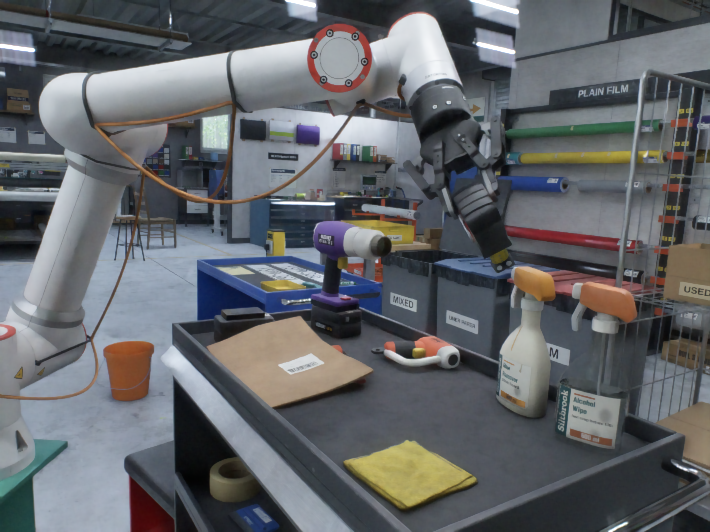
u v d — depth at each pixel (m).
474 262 3.050
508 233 5.497
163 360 1.222
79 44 11.148
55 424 2.686
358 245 1.225
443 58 0.736
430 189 0.692
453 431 0.838
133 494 1.723
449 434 0.827
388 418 0.874
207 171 13.393
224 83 0.689
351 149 10.812
